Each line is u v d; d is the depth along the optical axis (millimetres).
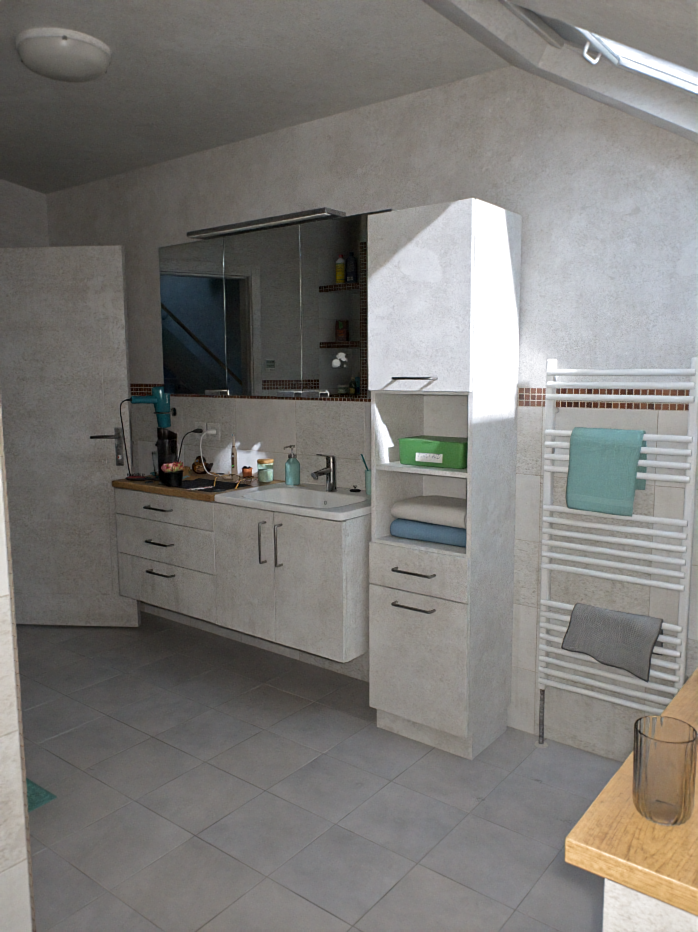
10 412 3907
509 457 2699
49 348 3844
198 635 3900
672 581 2448
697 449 2306
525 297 2668
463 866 2078
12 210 4199
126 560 3538
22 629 4007
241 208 3487
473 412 2459
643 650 2415
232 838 2209
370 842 2186
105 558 3965
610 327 2494
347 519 2709
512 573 2792
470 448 2475
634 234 2415
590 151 2474
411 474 2926
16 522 3983
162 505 3323
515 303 2646
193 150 3595
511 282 2609
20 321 3839
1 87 2782
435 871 2060
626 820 824
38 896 1970
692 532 2334
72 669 3466
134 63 2572
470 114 2725
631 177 2402
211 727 2895
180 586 3305
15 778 1329
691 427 2295
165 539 3336
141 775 2555
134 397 3711
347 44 2432
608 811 841
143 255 3967
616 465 2413
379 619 2765
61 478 3929
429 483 2983
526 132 2602
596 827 812
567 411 2608
